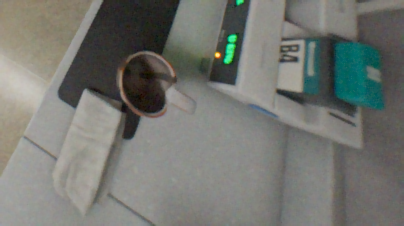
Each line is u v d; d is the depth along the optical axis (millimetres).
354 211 213
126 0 384
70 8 1326
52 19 1297
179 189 272
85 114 291
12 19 1302
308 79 219
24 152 293
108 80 326
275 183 273
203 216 261
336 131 215
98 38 355
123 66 237
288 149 284
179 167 282
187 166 282
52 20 1294
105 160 267
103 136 280
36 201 270
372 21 270
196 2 384
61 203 269
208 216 261
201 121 304
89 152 277
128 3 381
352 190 221
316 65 217
